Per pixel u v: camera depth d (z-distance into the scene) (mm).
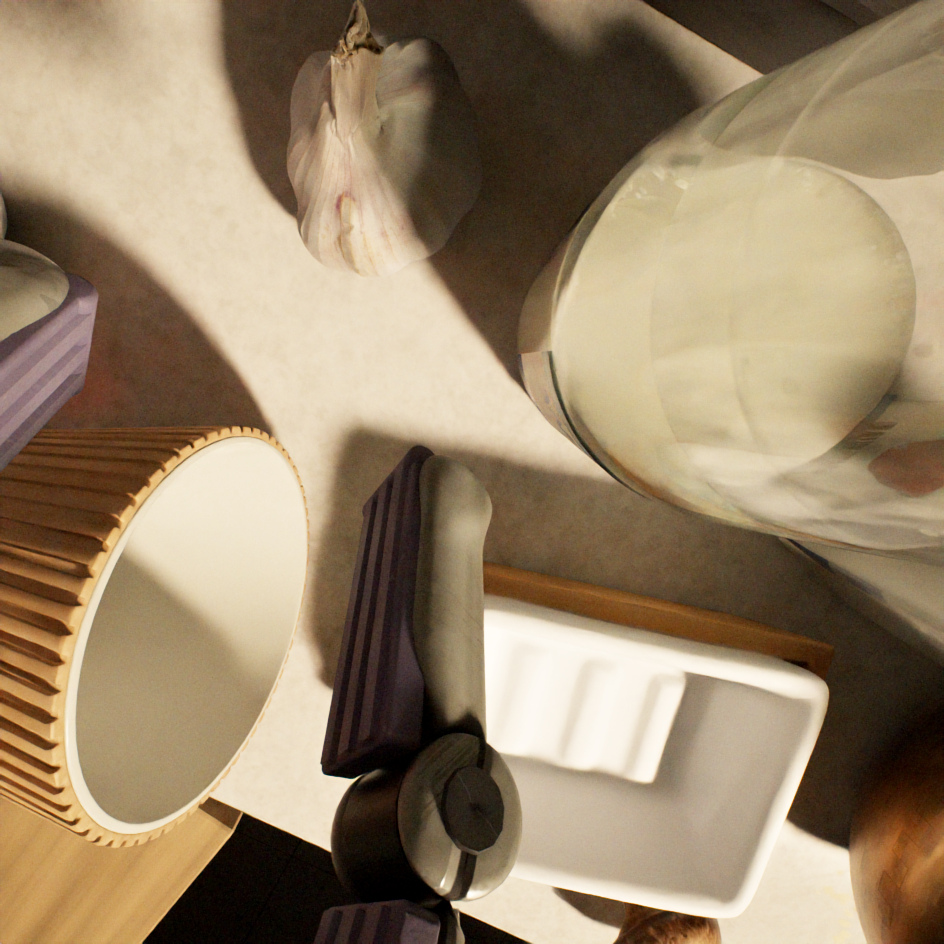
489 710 180
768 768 156
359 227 133
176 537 188
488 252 171
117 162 167
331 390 181
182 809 132
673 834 175
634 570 192
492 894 223
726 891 163
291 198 168
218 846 286
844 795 210
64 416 184
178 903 1362
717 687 173
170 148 166
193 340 178
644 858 168
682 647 146
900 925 151
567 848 166
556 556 191
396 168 125
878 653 197
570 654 175
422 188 129
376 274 147
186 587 189
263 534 186
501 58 159
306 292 174
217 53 160
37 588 97
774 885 219
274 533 186
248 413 183
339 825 50
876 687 200
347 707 52
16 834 287
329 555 193
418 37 130
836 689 200
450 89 128
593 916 224
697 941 189
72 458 119
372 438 184
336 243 139
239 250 172
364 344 177
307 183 133
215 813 287
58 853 289
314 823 217
